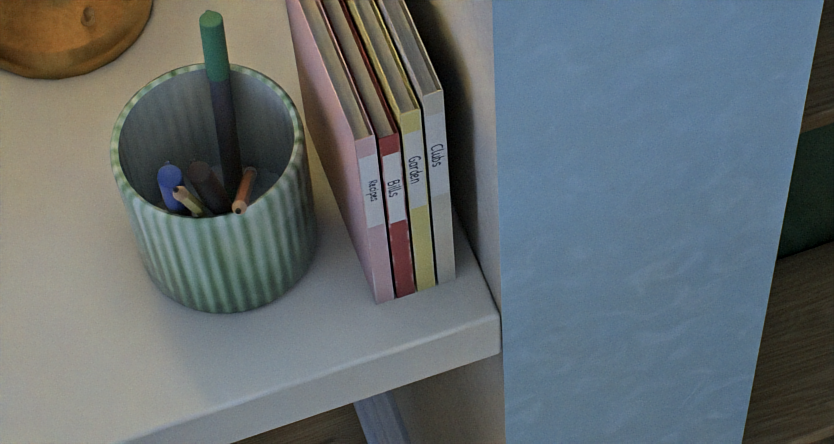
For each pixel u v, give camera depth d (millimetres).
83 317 1191
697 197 1148
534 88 1006
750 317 1293
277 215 1123
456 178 1185
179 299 1182
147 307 1193
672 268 1205
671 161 1107
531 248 1131
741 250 1217
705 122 1086
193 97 1172
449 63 1092
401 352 1176
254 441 2033
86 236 1219
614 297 1210
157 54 1285
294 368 1169
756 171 1147
